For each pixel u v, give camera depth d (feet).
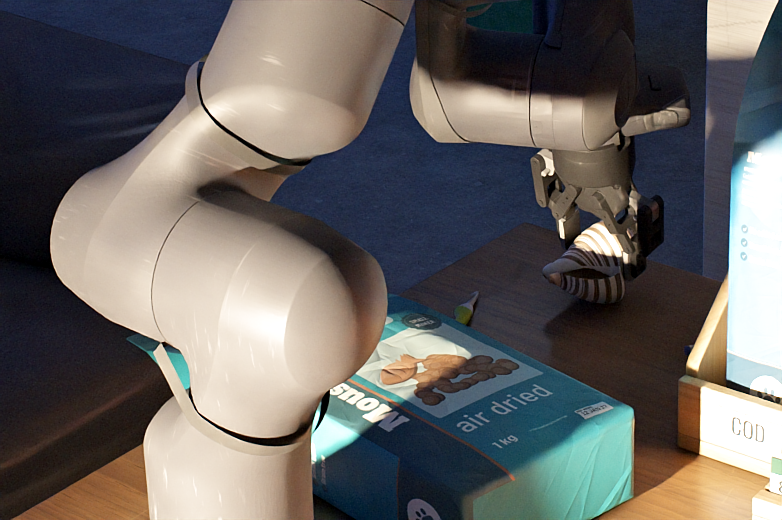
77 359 8.693
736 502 6.119
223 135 4.878
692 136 14.249
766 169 6.012
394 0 4.905
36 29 9.494
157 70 9.069
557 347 6.939
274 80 4.814
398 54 15.705
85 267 4.951
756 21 9.931
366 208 13.433
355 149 14.233
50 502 6.229
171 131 4.898
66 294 9.026
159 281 4.802
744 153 6.036
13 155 9.212
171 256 4.791
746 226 6.097
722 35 10.068
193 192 4.889
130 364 8.799
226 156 4.932
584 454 5.923
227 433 4.859
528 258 7.501
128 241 4.871
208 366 4.770
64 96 9.170
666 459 6.330
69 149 9.103
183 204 4.862
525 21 14.809
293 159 5.019
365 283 4.697
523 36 6.400
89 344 8.767
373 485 5.945
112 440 8.695
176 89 8.975
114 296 4.914
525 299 7.235
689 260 12.673
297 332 4.620
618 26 6.466
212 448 4.891
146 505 6.199
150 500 5.094
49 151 9.139
